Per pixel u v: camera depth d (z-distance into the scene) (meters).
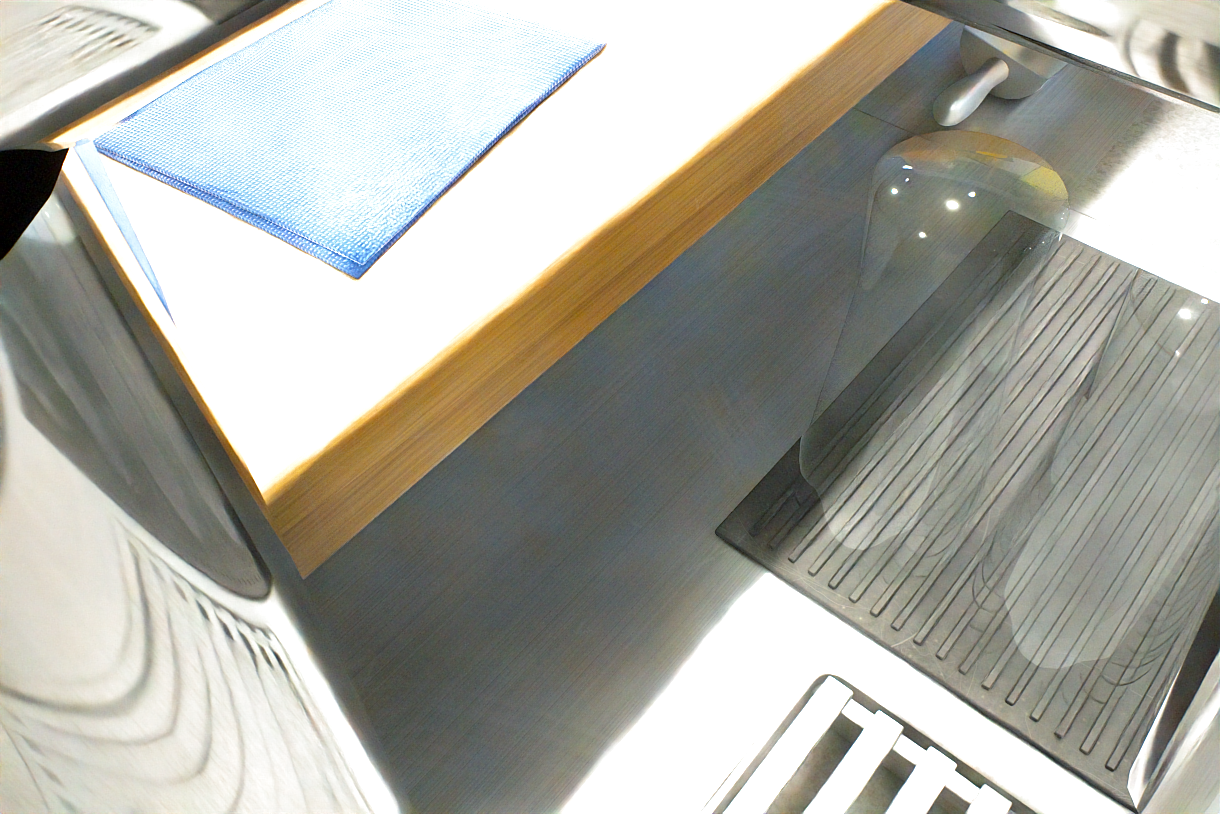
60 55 0.090
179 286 0.312
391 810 0.239
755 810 0.398
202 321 0.303
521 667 0.471
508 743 0.449
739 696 0.460
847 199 0.668
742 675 0.466
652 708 0.457
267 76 0.376
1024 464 0.530
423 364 0.292
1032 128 0.710
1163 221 0.646
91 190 0.112
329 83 0.372
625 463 0.541
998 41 0.754
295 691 0.175
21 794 0.135
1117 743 0.436
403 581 0.500
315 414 0.280
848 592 0.486
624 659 0.472
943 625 0.475
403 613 0.490
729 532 0.509
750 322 0.602
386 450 0.296
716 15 0.399
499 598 0.493
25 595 0.114
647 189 0.339
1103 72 0.079
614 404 0.566
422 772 0.442
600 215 0.329
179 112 0.362
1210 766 0.119
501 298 0.307
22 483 0.107
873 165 0.689
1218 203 0.655
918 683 0.462
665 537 0.512
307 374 0.289
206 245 0.324
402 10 0.402
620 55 0.384
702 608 0.487
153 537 0.128
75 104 0.097
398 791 0.251
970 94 0.677
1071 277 0.613
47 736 0.130
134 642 0.132
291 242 0.321
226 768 0.161
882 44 0.421
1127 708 0.448
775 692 0.461
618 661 0.472
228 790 0.164
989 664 0.462
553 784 0.438
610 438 0.552
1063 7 0.073
